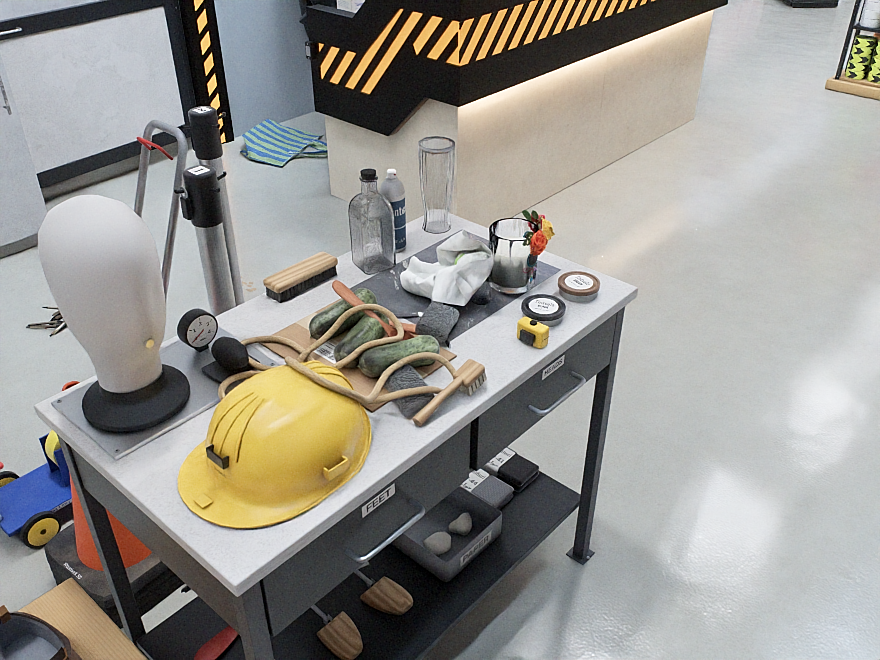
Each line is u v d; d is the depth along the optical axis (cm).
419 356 140.1
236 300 240.1
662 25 398.5
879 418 257.6
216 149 214.4
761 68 559.1
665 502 228.0
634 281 326.4
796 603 200.4
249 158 426.3
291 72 464.8
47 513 212.0
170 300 314.4
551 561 211.0
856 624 195.5
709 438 249.8
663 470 238.4
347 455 121.7
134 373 128.8
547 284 168.8
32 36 348.0
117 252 114.0
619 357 284.2
